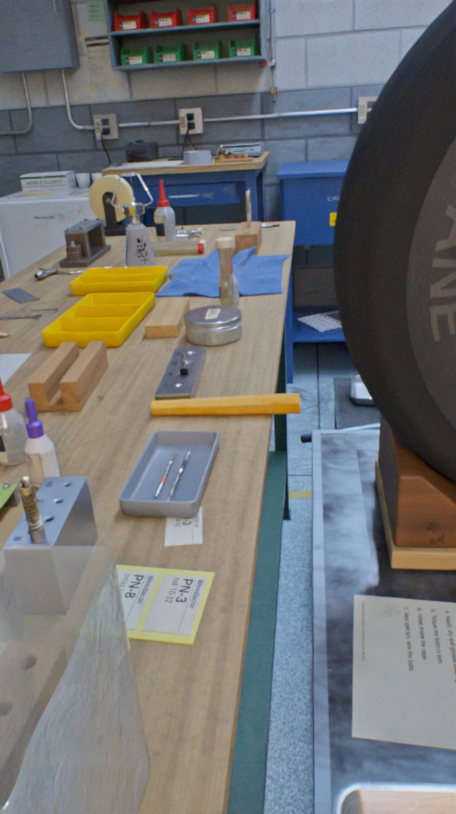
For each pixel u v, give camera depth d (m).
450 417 0.459
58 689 0.337
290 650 1.475
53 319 0.966
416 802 0.339
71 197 2.677
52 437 0.612
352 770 0.375
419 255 0.411
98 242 1.401
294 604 1.609
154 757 0.304
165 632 0.373
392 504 0.529
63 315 0.908
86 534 0.438
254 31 2.715
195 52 2.620
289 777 1.199
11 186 3.136
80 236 1.288
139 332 0.885
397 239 0.412
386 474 0.571
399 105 0.395
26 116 2.983
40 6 2.686
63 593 0.390
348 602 0.499
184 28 2.583
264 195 3.016
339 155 2.899
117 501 0.505
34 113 2.973
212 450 0.537
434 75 0.379
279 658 1.456
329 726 0.402
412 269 0.416
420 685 0.425
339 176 2.448
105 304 1.009
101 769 0.300
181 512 0.474
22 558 0.376
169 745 0.309
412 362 0.446
